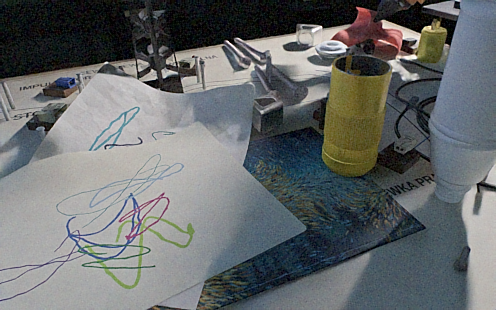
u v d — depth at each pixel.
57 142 0.408
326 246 0.331
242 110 0.480
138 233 0.345
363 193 0.386
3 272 0.312
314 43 0.732
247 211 0.367
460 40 0.296
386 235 0.340
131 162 0.430
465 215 0.362
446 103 0.321
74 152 0.417
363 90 0.348
